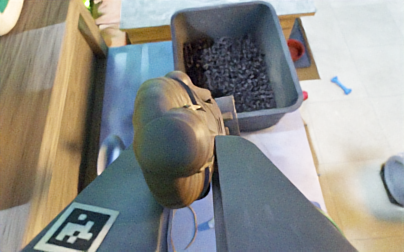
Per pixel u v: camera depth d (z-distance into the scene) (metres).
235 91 0.623
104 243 0.059
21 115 0.224
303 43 1.779
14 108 0.227
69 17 0.274
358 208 1.321
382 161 1.417
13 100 0.230
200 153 0.058
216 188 0.088
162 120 0.057
